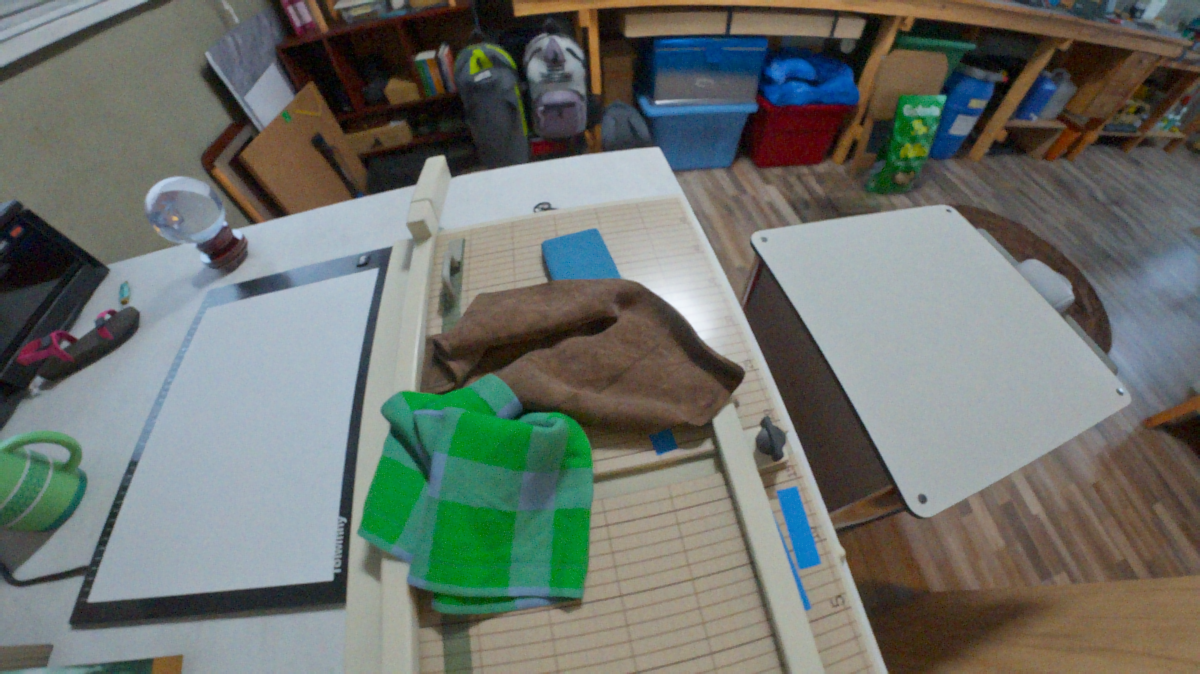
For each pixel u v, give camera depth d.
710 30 1.504
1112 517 1.070
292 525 0.315
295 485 0.336
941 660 0.545
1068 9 1.563
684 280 0.402
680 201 0.475
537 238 0.440
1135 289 1.704
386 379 0.342
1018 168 2.374
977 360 0.448
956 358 0.451
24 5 0.616
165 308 0.484
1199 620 0.328
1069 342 0.463
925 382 0.432
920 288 0.517
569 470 0.283
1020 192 2.191
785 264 0.539
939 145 2.252
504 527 0.253
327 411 0.382
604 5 1.325
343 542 0.310
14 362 0.386
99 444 0.360
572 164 0.636
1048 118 2.225
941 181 2.205
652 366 0.336
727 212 1.951
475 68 1.300
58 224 0.662
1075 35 1.607
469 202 0.586
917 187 2.150
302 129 1.487
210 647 0.260
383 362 0.352
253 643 0.265
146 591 0.272
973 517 1.114
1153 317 1.589
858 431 0.440
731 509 0.280
